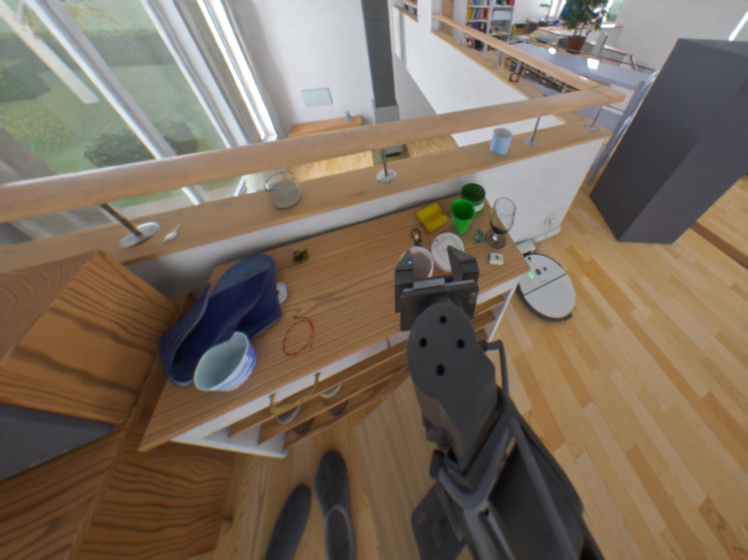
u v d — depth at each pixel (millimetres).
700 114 1139
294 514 737
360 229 807
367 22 4364
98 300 461
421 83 4078
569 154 1153
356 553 716
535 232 1516
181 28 3055
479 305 863
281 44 5045
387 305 626
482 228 830
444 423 176
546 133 1145
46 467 428
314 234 794
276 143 666
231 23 4283
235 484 803
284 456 845
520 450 175
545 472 173
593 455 883
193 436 500
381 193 792
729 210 1891
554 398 999
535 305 1215
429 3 3042
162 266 644
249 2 4505
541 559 147
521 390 1015
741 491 833
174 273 670
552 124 1372
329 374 599
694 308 1302
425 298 289
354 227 813
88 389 425
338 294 643
